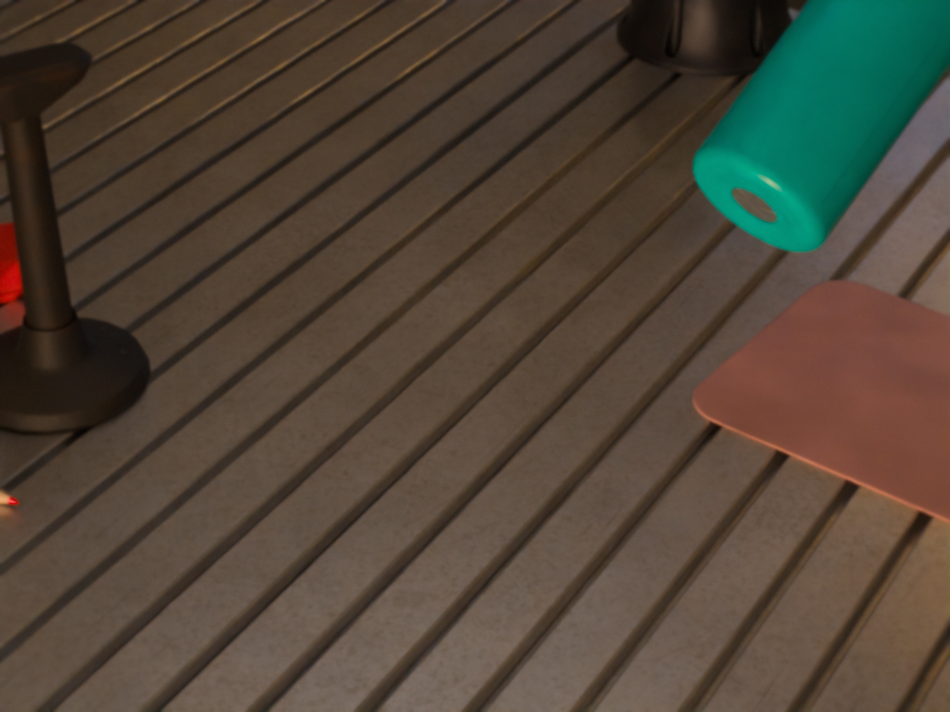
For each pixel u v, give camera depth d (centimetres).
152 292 133.3
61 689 101.7
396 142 151.6
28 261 117.8
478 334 129.1
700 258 139.1
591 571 110.4
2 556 110.1
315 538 111.5
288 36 167.7
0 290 131.4
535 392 123.6
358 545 111.0
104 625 105.3
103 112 155.7
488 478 117.9
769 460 118.0
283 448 118.6
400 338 128.7
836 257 137.5
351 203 143.6
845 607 106.7
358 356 126.9
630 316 131.0
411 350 127.5
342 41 166.9
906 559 110.2
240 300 132.6
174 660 103.1
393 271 135.7
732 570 109.3
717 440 119.4
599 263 136.7
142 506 113.9
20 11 171.8
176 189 146.8
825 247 138.6
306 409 122.0
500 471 116.8
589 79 160.9
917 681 102.7
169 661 103.0
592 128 153.7
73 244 138.6
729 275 135.4
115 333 126.0
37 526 112.3
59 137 152.1
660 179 146.8
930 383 124.3
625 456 118.1
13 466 117.0
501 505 114.1
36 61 111.9
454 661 103.1
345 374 125.2
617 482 115.9
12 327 129.7
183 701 100.5
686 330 129.6
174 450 118.4
